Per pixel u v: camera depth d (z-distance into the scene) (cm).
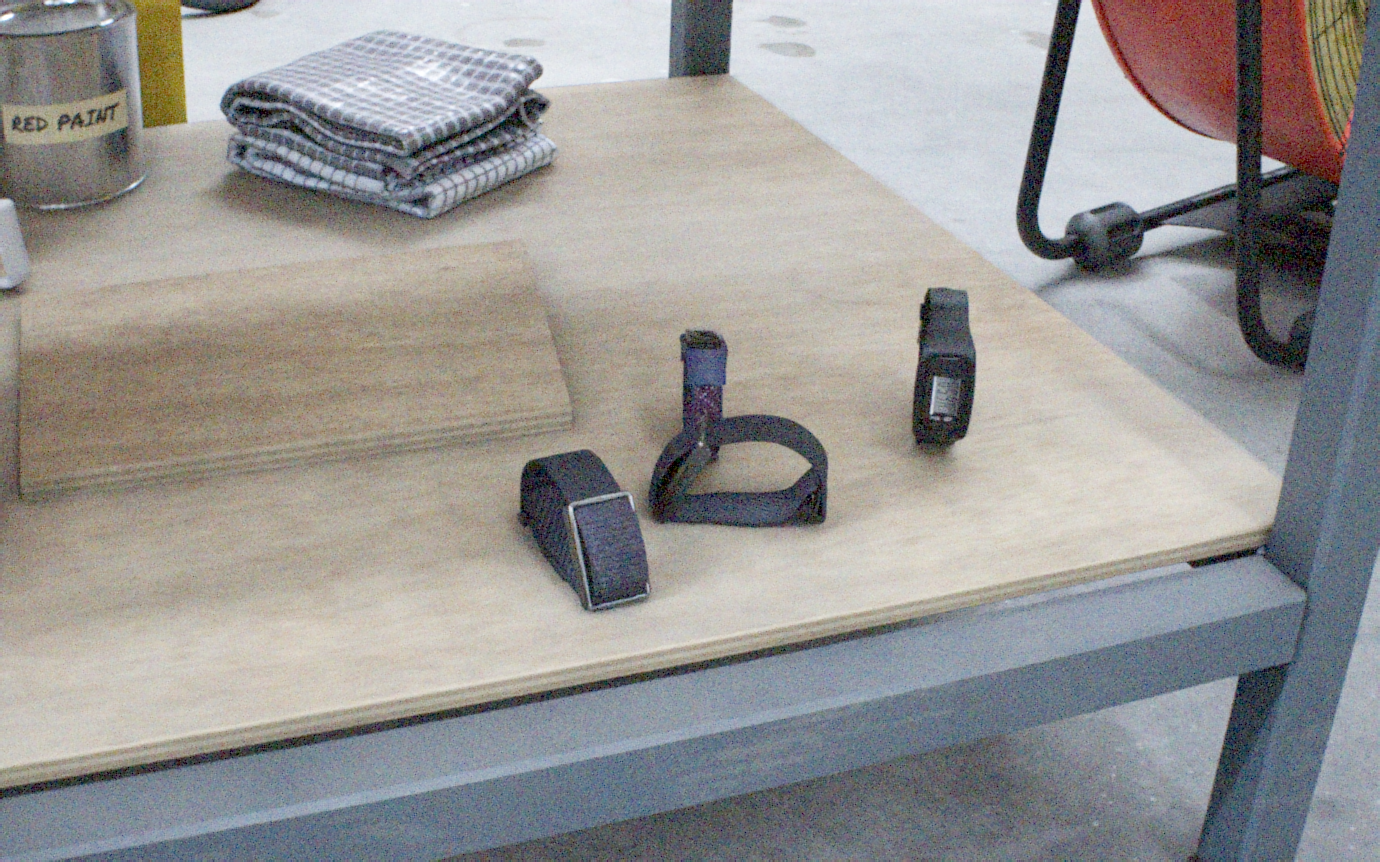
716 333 86.1
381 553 78.5
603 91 138.6
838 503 84.1
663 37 231.5
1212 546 83.0
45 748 65.1
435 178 114.2
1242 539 83.6
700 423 81.8
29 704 67.4
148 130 127.8
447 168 115.3
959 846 95.3
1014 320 103.4
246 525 80.0
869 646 76.0
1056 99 150.4
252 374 90.6
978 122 205.7
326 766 67.3
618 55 223.2
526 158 119.6
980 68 225.8
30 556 76.8
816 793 98.8
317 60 120.0
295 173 116.6
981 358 98.7
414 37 123.4
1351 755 103.1
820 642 111.8
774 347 98.7
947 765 101.4
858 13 247.1
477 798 67.9
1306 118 140.7
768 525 81.6
